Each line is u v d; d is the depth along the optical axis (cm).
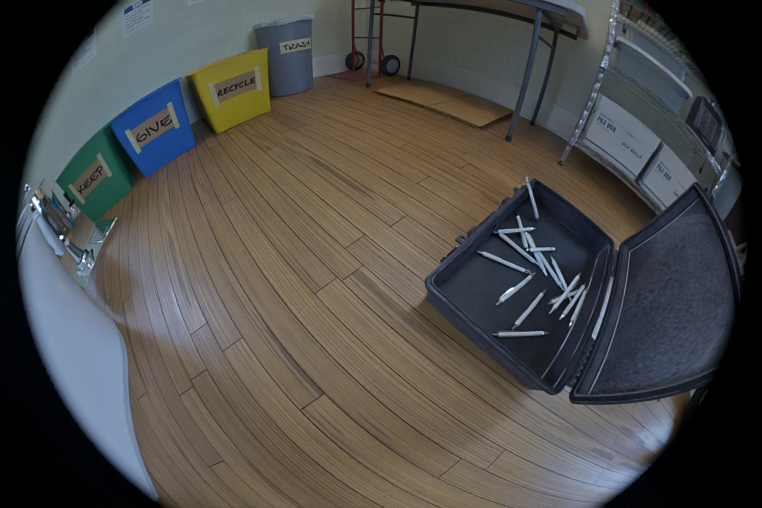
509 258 48.0
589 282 43.5
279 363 33.7
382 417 28.9
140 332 31.0
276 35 81.2
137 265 42.1
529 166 75.0
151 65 54.7
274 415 27.3
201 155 76.0
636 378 13.0
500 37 86.0
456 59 118.1
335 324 39.2
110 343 21.0
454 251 40.3
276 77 105.8
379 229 53.0
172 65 67.1
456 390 31.8
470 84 124.4
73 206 27.8
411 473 21.5
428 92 115.4
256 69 76.7
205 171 68.1
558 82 82.6
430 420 28.4
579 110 84.0
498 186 65.3
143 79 56.9
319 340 37.1
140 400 19.8
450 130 87.3
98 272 37.3
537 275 45.2
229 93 76.5
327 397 30.7
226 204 57.2
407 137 80.8
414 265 47.5
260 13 79.9
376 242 50.8
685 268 14.4
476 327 31.7
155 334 31.9
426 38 118.4
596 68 57.7
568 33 51.5
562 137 101.4
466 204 59.4
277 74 104.1
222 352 33.2
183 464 13.1
